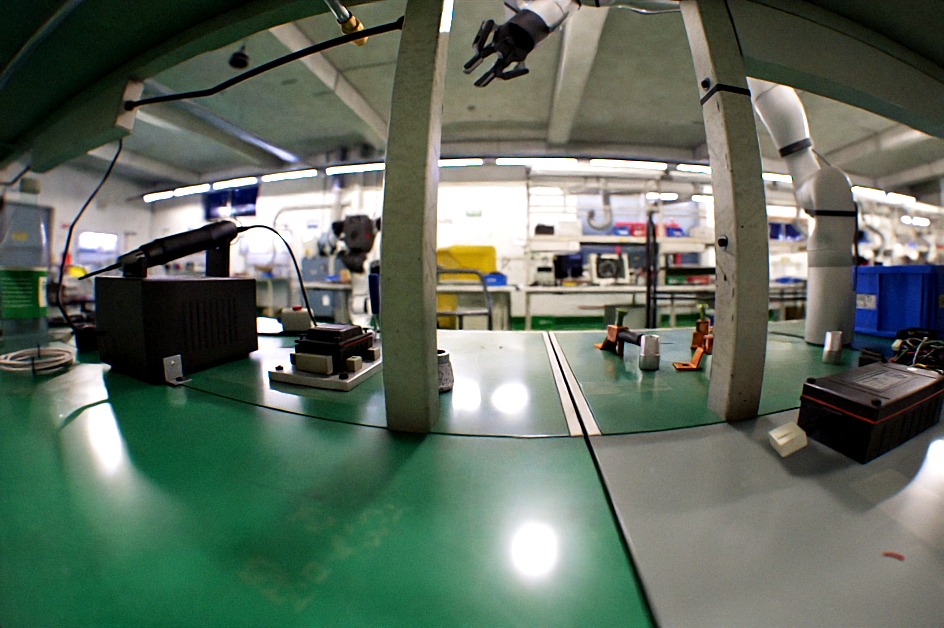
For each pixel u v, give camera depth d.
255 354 0.450
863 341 0.450
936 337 0.292
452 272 2.138
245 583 0.081
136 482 0.111
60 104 0.305
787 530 0.113
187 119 3.717
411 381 0.269
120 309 0.250
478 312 2.062
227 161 6.117
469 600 0.100
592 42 2.860
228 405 0.257
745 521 0.130
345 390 0.346
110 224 5.201
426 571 0.115
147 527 0.085
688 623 0.078
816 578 0.077
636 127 5.498
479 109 5.006
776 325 0.718
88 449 0.114
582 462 0.221
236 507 0.128
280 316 0.651
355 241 2.759
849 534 0.093
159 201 6.580
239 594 0.074
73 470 0.089
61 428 0.116
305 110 4.489
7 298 0.170
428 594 0.101
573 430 0.273
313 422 0.260
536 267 3.430
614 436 0.260
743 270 0.264
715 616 0.077
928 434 0.139
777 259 6.130
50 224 3.584
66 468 0.087
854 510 0.107
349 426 0.263
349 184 6.399
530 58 3.625
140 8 0.220
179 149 4.923
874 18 0.248
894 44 0.265
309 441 0.225
